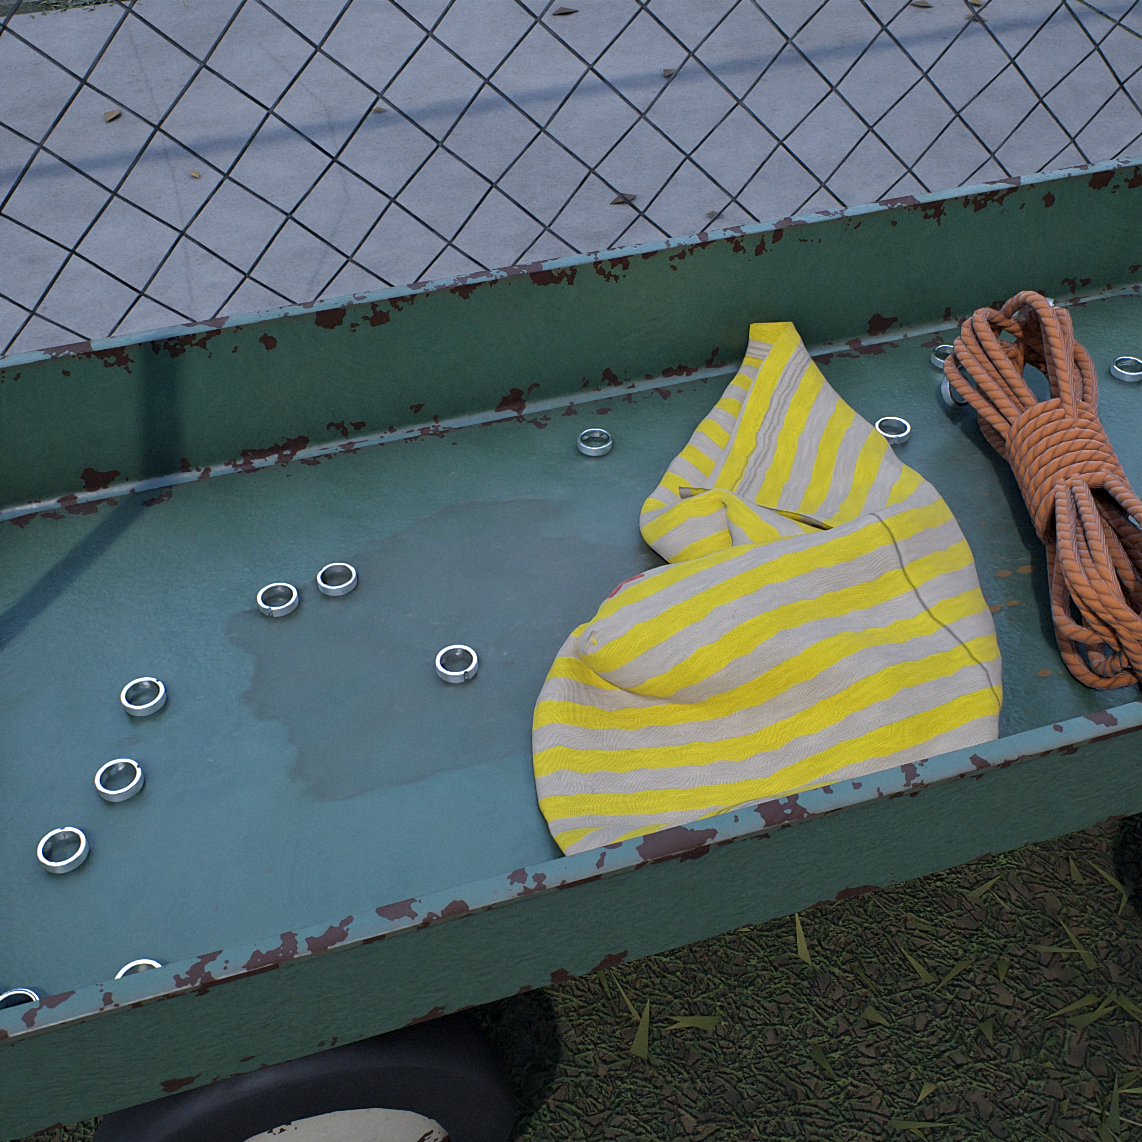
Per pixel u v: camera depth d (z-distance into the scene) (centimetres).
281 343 75.7
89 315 130.5
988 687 61.9
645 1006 75.5
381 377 78.9
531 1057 73.4
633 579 65.1
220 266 136.8
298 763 62.8
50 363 72.4
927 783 49.9
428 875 58.1
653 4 187.3
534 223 142.0
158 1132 53.4
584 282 79.1
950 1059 72.7
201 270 136.3
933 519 68.5
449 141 156.9
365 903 57.1
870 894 80.5
